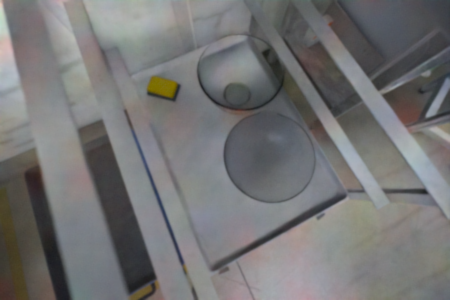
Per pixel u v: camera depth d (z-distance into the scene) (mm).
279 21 778
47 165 148
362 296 771
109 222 658
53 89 164
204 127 550
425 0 199
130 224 657
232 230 481
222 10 601
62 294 588
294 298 764
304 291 771
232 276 779
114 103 296
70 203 141
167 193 383
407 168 910
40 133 154
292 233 825
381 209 859
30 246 791
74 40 478
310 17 348
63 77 556
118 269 132
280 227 484
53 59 172
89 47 321
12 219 816
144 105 557
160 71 591
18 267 770
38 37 177
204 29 636
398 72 439
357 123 964
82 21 334
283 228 478
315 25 343
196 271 349
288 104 565
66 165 148
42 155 149
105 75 308
